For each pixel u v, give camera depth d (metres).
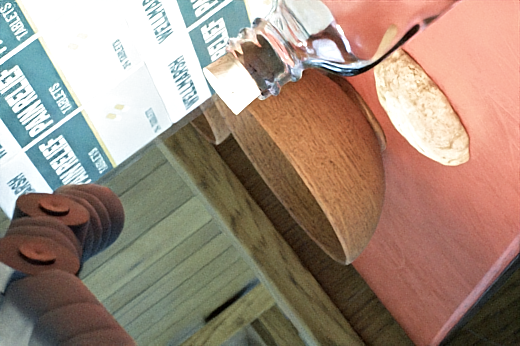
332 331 1.059
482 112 0.551
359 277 1.084
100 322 0.166
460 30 0.511
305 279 1.069
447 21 0.518
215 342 2.555
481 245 0.688
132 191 1.519
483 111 0.549
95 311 0.168
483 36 0.494
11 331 0.171
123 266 1.790
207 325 2.562
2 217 1.295
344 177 0.674
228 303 2.621
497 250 0.668
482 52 0.506
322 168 0.668
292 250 1.077
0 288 0.175
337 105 0.687
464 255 0.734
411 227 0.804
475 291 0.768
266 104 0.673
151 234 1.745
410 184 0.737
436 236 0.763
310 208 0.772
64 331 0.164
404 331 1.067
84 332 0.164
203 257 2.090
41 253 0.179
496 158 0.574
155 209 1.653
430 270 0.835
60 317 0.166
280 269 1.071
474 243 0.698
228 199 1.084
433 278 0.842
